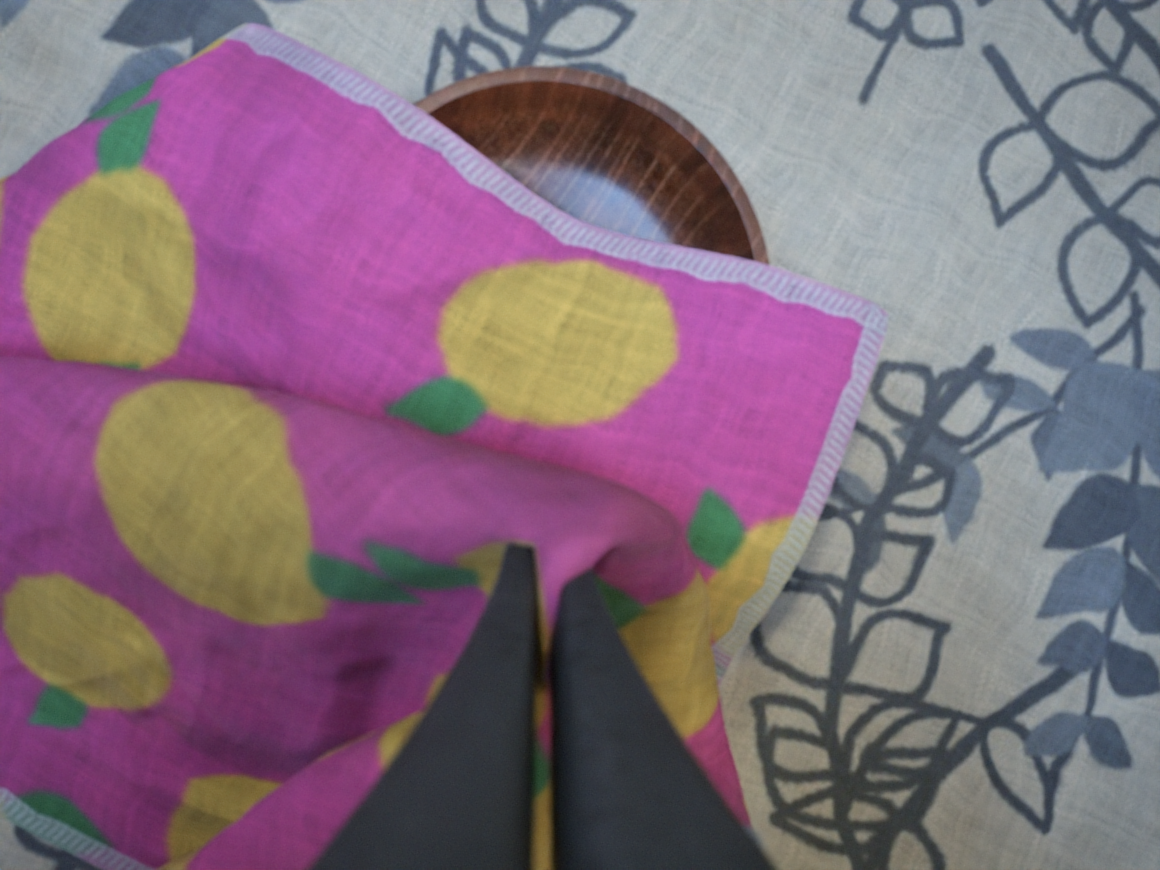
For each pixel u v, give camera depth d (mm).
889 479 202
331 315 163
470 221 169
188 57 195
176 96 174
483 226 170
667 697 163
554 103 178
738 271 170
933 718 200
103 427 140
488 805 76
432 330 164
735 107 204
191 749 171
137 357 185
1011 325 206
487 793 77
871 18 207
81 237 182
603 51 202
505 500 112
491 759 80
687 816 76
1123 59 212
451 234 167
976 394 205
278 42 173
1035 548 204
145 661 160
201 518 134
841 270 204
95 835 182
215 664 155
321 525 125
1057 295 208
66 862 184
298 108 168
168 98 175
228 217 169
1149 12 213
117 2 194
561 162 188
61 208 182
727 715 197
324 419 130
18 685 176
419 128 166
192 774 175
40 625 166
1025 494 205
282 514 128
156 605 149
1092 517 206
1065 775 202
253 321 169
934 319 205
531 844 77
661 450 166
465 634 141
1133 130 211
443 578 124
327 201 164
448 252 167
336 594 132
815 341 171
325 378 163
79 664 168
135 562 144
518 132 184
